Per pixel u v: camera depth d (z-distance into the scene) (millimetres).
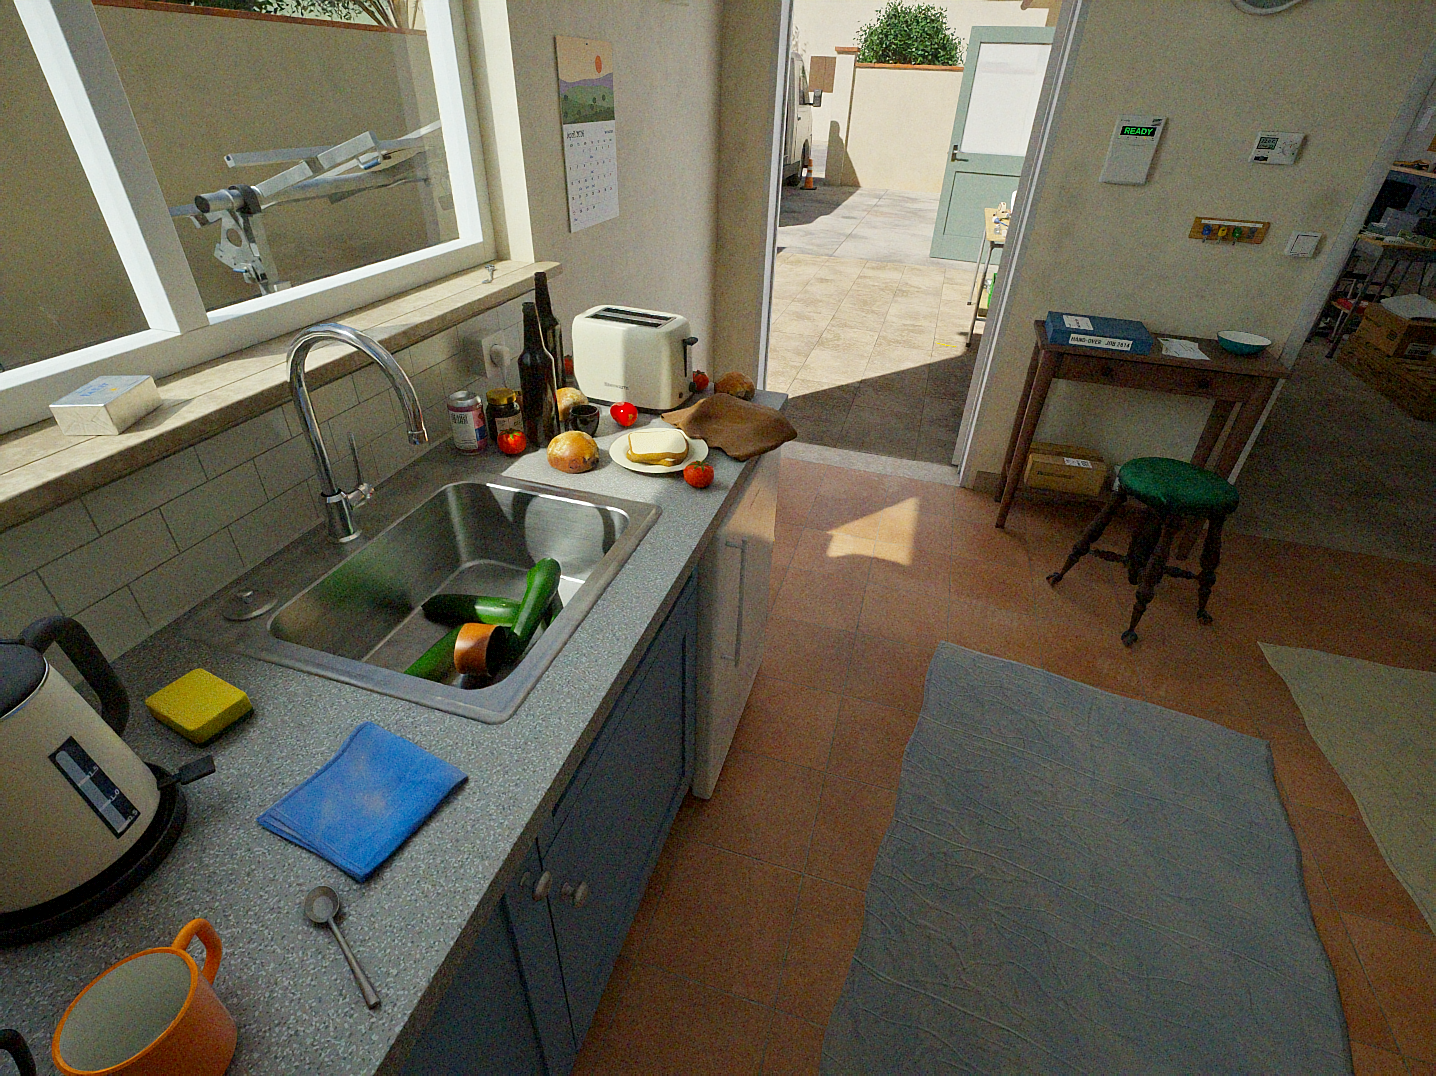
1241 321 2597
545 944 948
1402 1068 1352
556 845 918
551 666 912
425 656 1088
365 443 1258
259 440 1050
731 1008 1399
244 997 578
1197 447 2805
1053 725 2051
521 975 903
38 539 801
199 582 1001
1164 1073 1330
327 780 747
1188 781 1900
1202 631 2437
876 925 1545
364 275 1333
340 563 1081
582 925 1086
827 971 1463
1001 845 1720
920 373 4526
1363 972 1499
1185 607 2548
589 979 1176
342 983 589
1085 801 1835
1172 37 2251
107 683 718
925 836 1733
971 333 4963
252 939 616
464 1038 783
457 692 865
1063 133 2462
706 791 1731
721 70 2667
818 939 1517
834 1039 1358
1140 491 2221
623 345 1529
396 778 748
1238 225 2439
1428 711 2151
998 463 3149
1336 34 2139
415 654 1162
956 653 2297
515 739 810
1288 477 3457
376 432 1279
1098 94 2378
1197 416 2808
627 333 1515
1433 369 4272
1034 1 9991
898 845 1710
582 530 1287
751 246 2973
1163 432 2877
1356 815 1829
